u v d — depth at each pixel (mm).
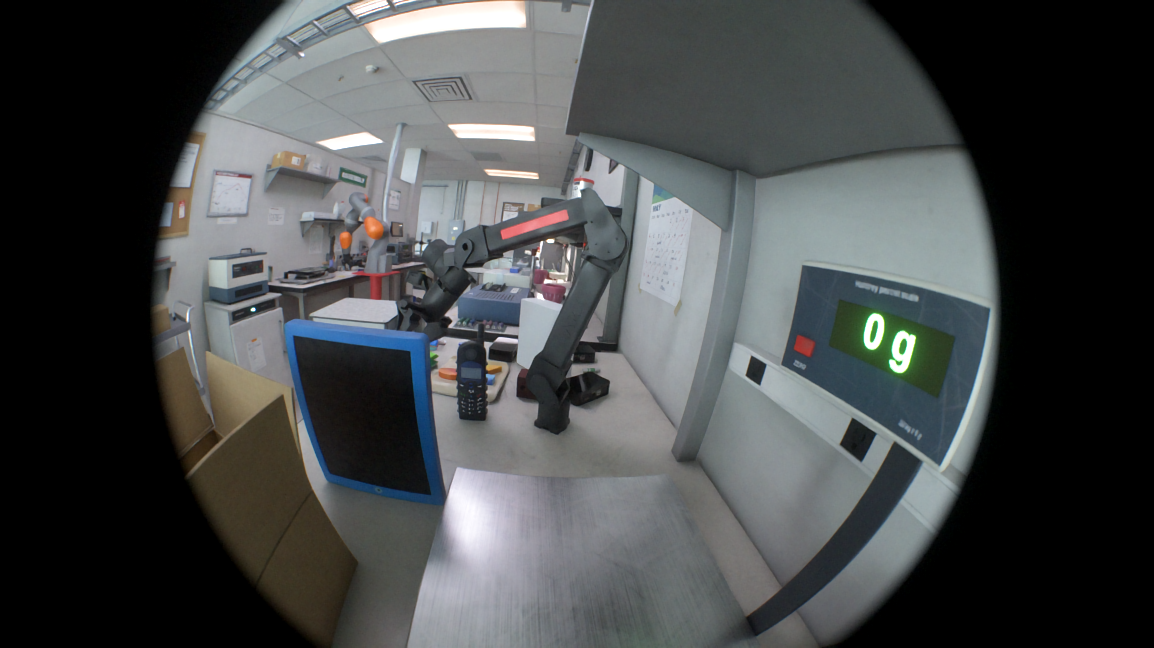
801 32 74
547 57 1636
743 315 426
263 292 1117
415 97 2143
